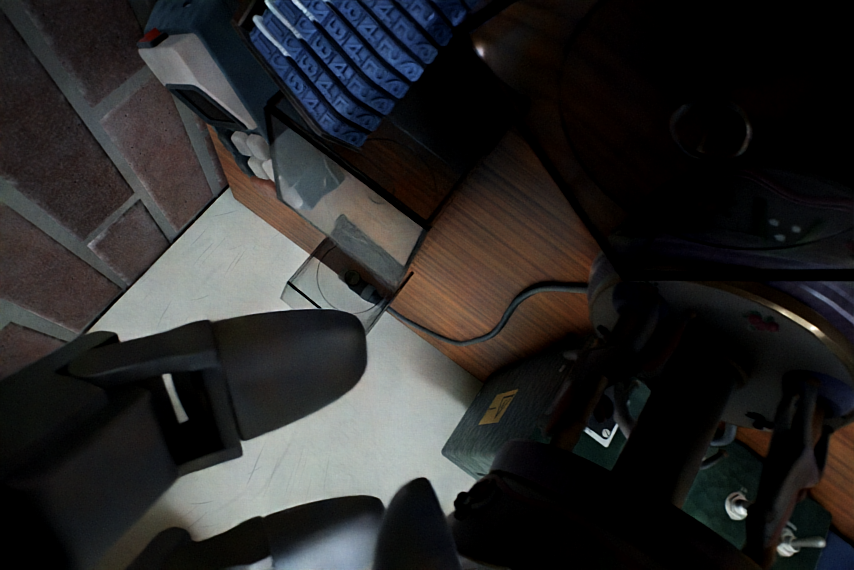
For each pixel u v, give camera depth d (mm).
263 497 533
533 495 124
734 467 322
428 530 94
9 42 297
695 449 146
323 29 160
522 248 312
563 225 270
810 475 130
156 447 91
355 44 155
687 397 152
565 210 259
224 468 534
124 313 562
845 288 127
